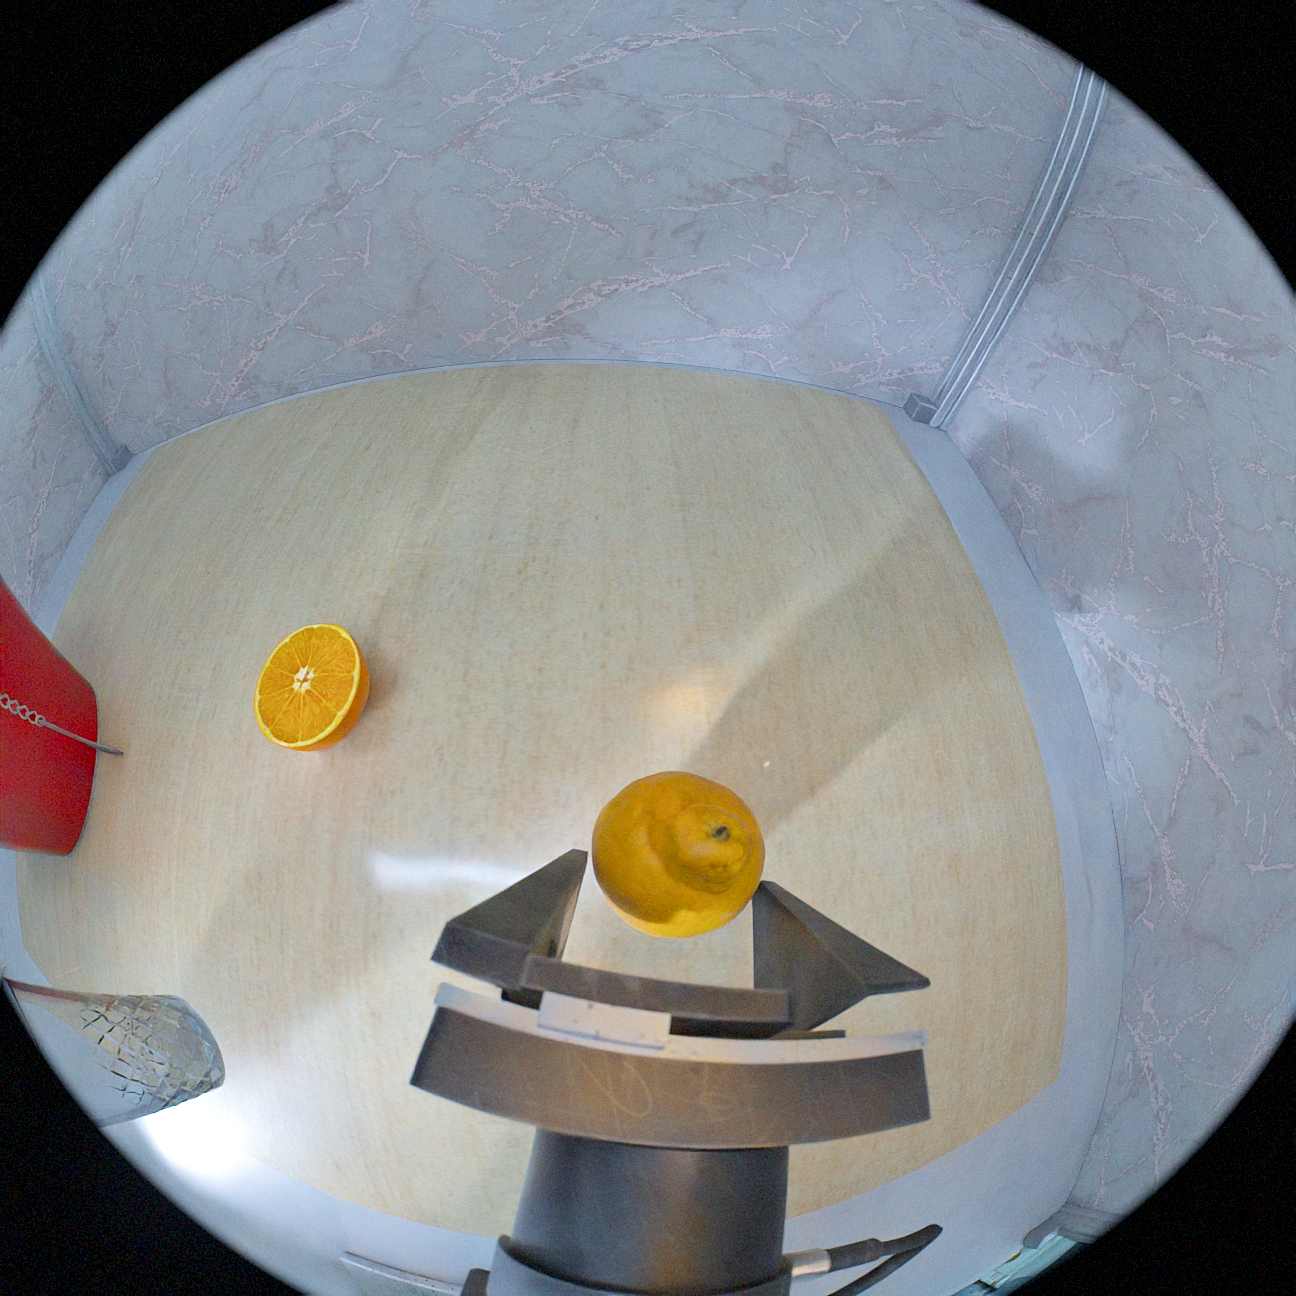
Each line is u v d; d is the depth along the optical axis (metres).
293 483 0.281
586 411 0.347
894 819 0.218
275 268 0.206
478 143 0.168
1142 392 0.166
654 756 0.221
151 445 0.305
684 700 0.237
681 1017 0.063
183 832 0.153
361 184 0.167
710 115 0.164
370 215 0.201
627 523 0.289
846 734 0.239
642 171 0.217
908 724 0.246
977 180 0.164
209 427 0.321
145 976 0.093
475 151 0.175
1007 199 0.169
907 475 0.369
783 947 0.120
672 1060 0.057
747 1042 0.062
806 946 0.106
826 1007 0.082
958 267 0.265
